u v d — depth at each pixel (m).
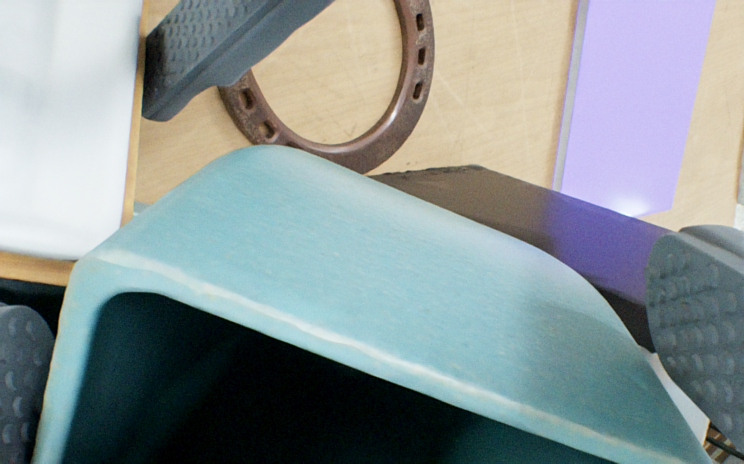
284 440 0.171
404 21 0.415
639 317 0.283
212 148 0.374
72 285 0.081
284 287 0.088
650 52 0.568
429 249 0.118
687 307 0.101
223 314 0.082
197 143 0.367
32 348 0.106
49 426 0.092
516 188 0.440
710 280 0.092
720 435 2.831
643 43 0.558
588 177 0.572
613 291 0.293
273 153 0.128
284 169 0.122
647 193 0.635
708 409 0.098
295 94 0.393
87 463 0.117
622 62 0.550
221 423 0.168
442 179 0.447
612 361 0.109
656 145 0.618
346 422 0.181
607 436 0.089
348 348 0.084
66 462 0.100
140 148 0.350
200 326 0.160
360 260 0.104
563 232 0.363
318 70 0.397
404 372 0.085
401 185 0.426
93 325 0.085
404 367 0.085
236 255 0.089
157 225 0.087
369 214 0.120
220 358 0.177
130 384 0.124
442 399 0.087
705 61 0.642
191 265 0.083
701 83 0.650
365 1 0.402
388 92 0.433
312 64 0.394
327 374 0.186
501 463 0.151
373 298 0.095
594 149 0.564
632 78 0.564
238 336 0.182
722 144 0.711
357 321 0.088
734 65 0.675
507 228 0.362
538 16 0.491
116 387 0.114
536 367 0.097
